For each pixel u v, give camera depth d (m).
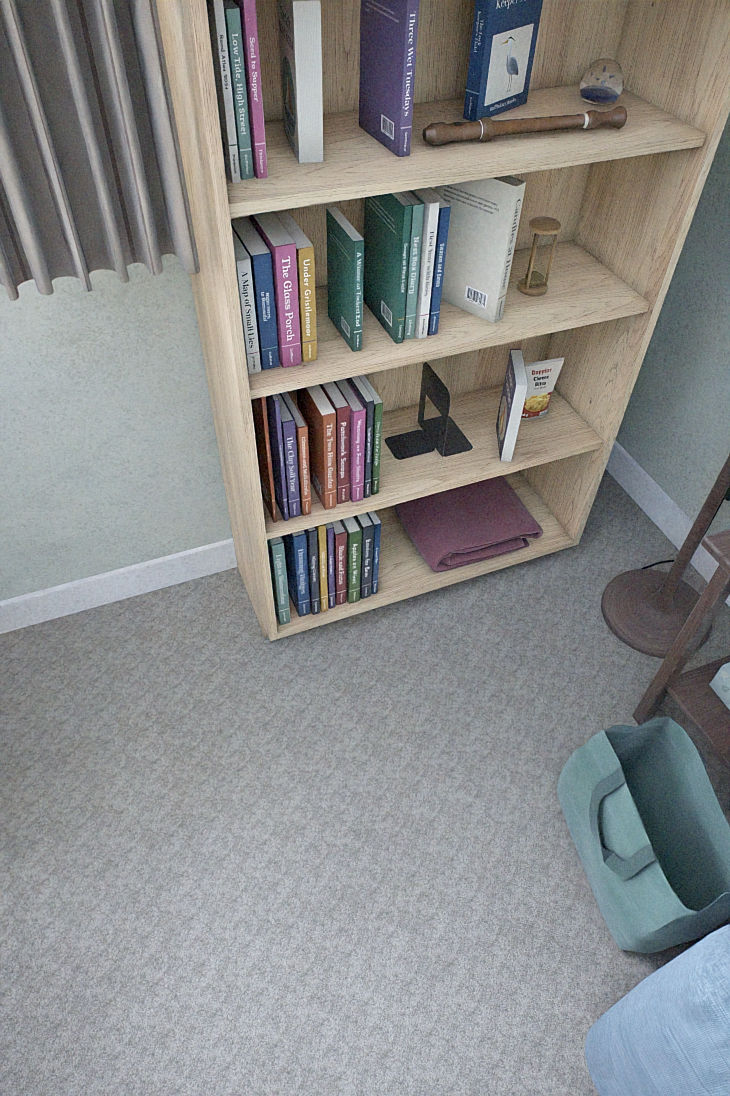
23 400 1.358
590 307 1.361
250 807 1.475
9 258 0.964
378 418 1.353
